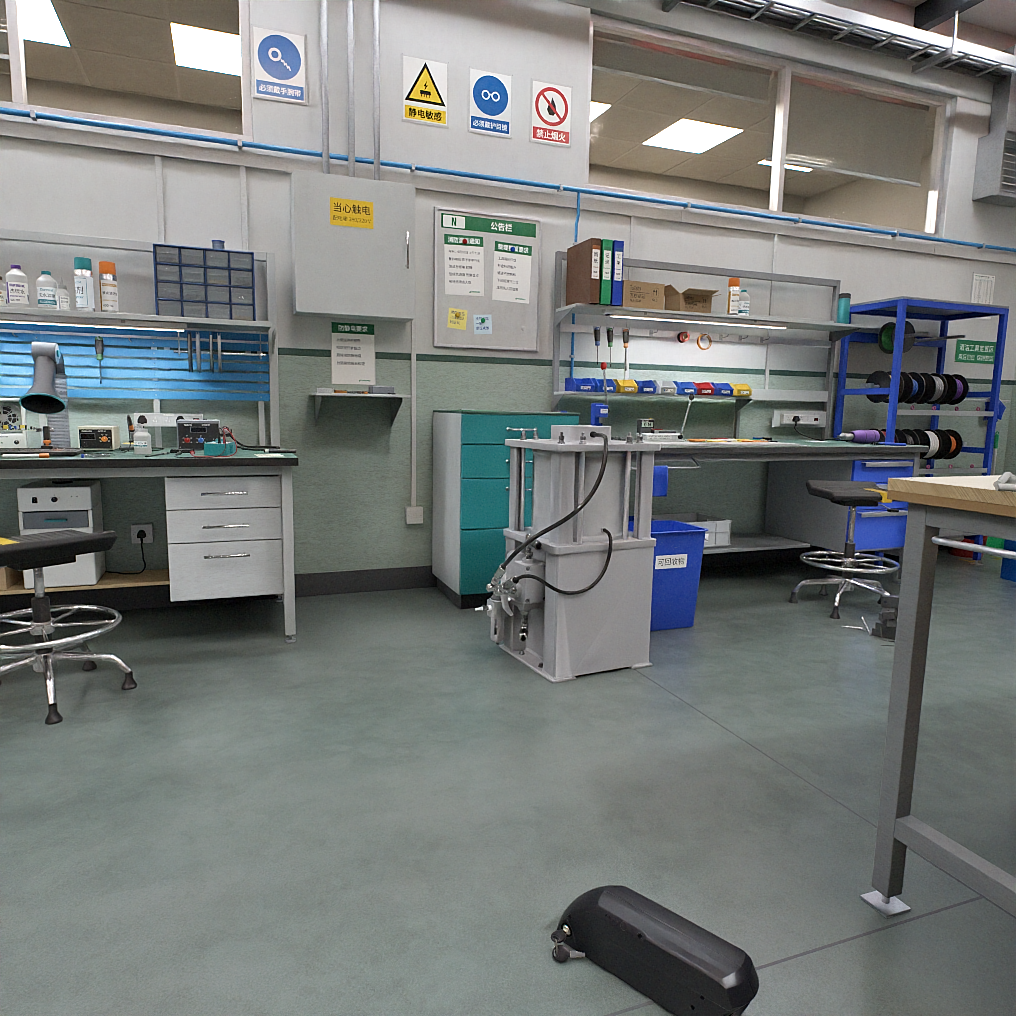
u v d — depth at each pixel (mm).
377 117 3428
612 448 2553
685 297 3948
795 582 4171
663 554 3139
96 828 1650
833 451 3790
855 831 1692
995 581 4288
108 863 1526
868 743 2146
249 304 3173
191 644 2915
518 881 1492
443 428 3593
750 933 1355
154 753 2006
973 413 4544
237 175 3310
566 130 3832
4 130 2968
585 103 3852
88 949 1286
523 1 3662
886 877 1413
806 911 1417
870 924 1385
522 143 3761
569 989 1216
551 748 2078
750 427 4524
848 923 1386
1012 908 1183
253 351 3437
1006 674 2742
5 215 3022
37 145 3028
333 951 1291
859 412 4823
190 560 2802
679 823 1712
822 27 4204
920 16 4496
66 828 1648
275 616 3319
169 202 3228
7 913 1372
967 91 4774
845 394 4626
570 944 1307
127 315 2951
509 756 2026
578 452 2568
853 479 3911
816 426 4633
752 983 1121
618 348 4121
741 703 2424
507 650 2887
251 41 3253
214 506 2807
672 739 2149
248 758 1988
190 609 3406
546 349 3966
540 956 1289
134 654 2788
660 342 4213
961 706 2432
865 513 3929
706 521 3980
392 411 3673
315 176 3282
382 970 1250
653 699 2444
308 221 3297
